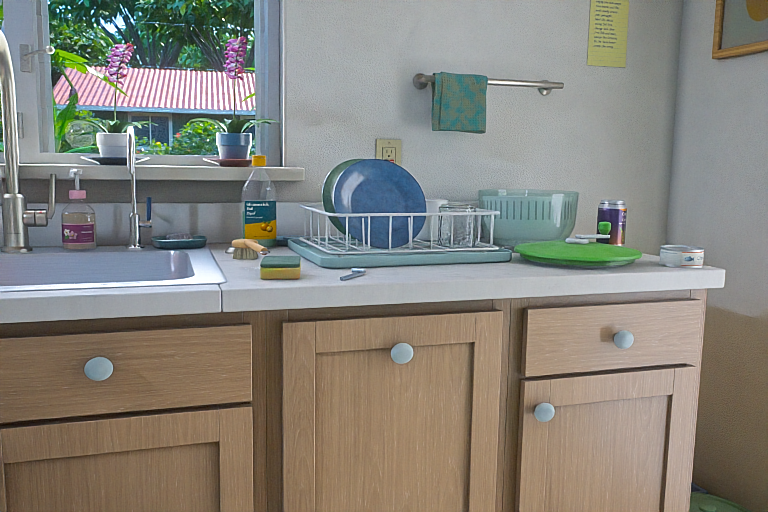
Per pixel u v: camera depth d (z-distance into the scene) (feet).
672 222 6.847
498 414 4.269
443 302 4.127
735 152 6.076
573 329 4.349
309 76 5.660
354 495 4.078
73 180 5.235
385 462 4.110
